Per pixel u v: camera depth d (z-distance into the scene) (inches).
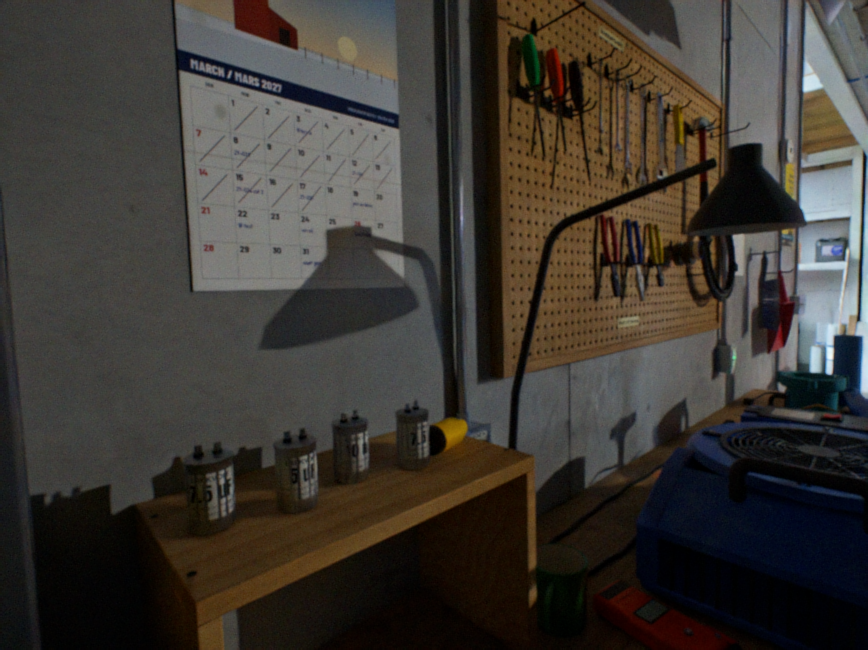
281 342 23.10
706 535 25.90
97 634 18.38
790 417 38.49
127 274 18.65
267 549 15.29
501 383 34.82
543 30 35.24
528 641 23.44
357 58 25.40
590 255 41.01
